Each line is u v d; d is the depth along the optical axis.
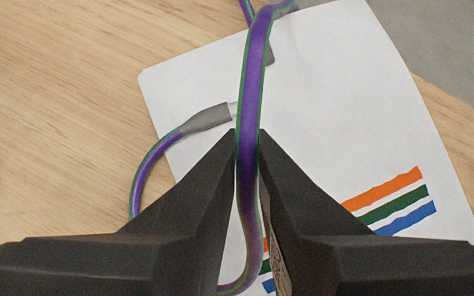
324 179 0.248
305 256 0.068
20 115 0.250
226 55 0.258
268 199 0.102
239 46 0.259
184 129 0.239
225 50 0.258
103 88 0.254
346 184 0.248
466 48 1.237
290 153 0.250
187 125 0.239
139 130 0.251
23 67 0.255
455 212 0.246
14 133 0.248
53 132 0.249
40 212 0.240
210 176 0.095
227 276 0.236
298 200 0.085
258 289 0.236
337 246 0.052
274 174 0.096
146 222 0.077
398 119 0.255
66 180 0.244
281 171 0.098
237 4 0.266
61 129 0.249
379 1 1.252
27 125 0.249
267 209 0.105
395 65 0.261
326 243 0.057
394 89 0.258
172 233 0.074
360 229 0.075
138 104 0.253
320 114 0.254
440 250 0.051
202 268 0.083
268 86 0.256
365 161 0.250
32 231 0.238
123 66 0.257
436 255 0.050
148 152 0.240
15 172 0.244
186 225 0.077
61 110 0.251
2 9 0.262
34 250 0.051
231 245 0.239
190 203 0.084
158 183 0.246
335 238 0.067
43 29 0.260
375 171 0.250
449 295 0.051
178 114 0.251
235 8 0.266
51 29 0.260
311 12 0.266
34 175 0.244
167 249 0.057
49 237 0.055
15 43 0.258
